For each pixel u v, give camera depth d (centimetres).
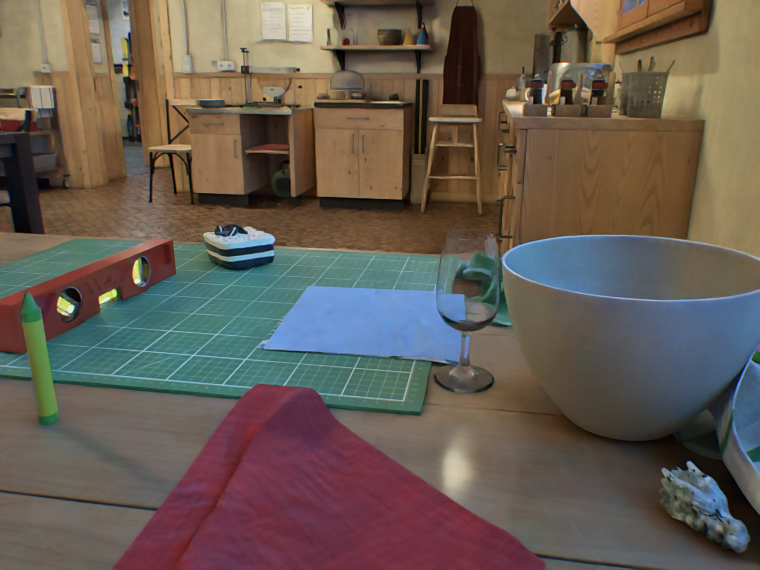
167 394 49.2
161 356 55.4
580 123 183.4
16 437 43.0
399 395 48.8
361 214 492.4
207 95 556.8
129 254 70.4
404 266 84.0
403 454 41.5
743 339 36.9
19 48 573.8
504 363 55.4
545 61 411.0
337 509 35.6
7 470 39.4
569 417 44.5
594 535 34.1
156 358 55.0
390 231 436.0
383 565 31.7
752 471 34.3
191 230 432.5
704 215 173.9
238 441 42.6
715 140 168.7
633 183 185.9
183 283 75.9
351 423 45.3
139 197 557.1
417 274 80.5
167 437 43.2
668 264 50.2
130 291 70.0
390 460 40.6
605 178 186.8
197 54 547.9
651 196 186.1
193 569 29.0
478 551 32.6
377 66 525.4
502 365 55.0
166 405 47.5
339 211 503.3
